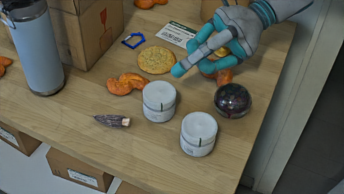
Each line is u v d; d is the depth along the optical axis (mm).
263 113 769
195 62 682
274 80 834
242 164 686
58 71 766
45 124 742
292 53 1076
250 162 1517
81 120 751
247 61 874
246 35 693
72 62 843
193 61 680
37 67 723
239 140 723
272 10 723
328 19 933
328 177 1652
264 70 855
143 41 914
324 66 1035
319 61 1032
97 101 785
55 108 771
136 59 873
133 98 792
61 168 1296
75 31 764
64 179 1355
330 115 1902
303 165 1698
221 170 677
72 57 830
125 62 866
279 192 1605
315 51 1016
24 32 658
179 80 829
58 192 1319
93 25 795
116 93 792
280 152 1369
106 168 690
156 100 717
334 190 621
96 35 821
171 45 908
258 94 804
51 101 783
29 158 1412
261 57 885
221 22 716
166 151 704
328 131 1832
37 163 1398
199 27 958
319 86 1089
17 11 625
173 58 863
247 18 709
